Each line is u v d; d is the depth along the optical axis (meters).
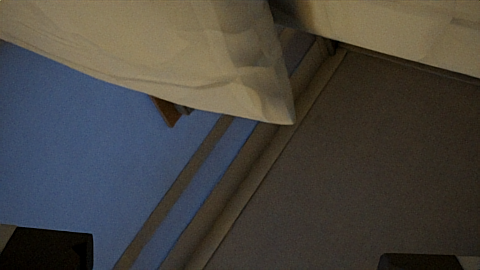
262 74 0.662
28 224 1.455
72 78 1.442
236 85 0.657
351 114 1.968
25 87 1.364
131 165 1.629
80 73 1.454
